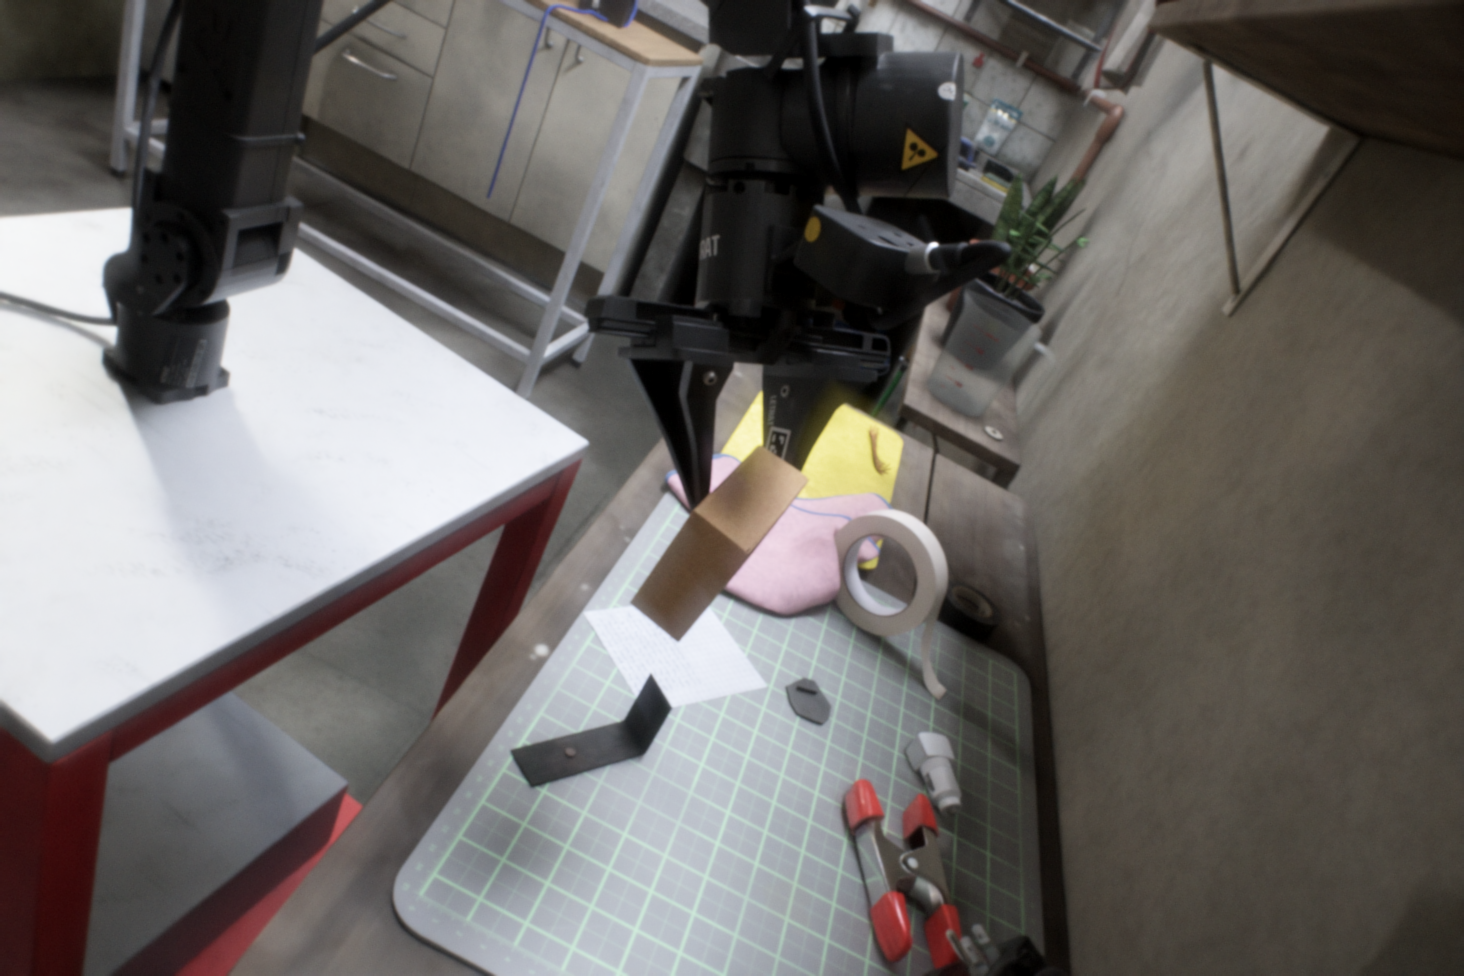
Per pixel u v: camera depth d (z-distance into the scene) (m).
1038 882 0.636
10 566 0.456
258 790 0.904
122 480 0.531
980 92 2.848
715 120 0.437
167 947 0.793
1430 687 0.435
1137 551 0.821
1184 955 0.501
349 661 1.480
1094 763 0.702
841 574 0.789
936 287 0.362
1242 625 0.608
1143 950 0.535
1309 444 0.641
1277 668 0.551
